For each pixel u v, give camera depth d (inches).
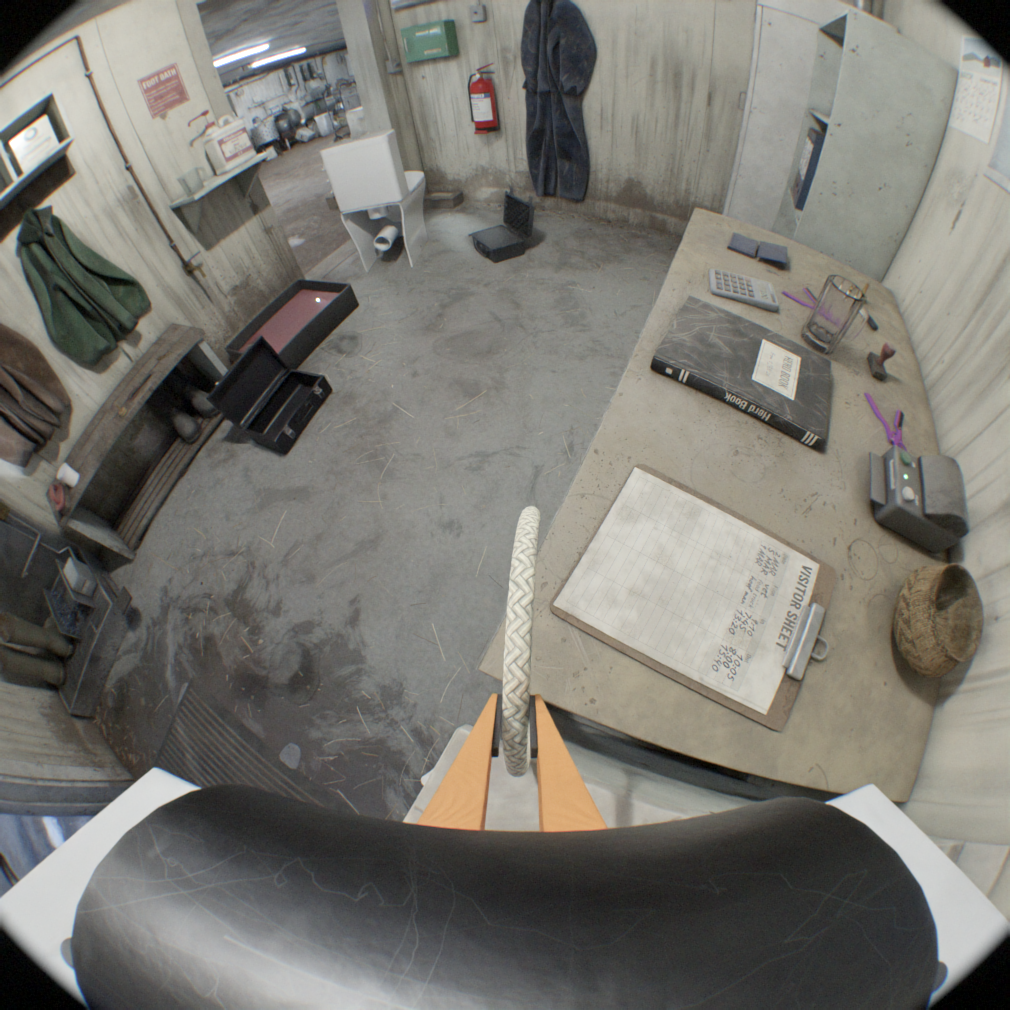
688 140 59.47
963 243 14.07
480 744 4.04
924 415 20.77
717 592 16.98
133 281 42.53
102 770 30.80
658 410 22.02
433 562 50.06
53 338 32.77
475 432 58.54
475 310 71.89
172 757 37.91
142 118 24.77
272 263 70.01
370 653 45.26
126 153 27.24
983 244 11.35
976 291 13.81
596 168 76.18
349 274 84.05
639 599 17.23
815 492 18.91
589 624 16.93
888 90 10.92
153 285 47.85
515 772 5.40
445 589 48.38
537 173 82.43
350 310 74.91
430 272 80.12
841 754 12.56
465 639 45.46
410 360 66.83
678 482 19.73
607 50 45.88
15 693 25.39
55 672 35.12
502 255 78.41
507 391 61.67
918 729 11.89
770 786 24.15
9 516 32.42
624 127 63.12
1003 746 5.77
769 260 29.86
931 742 11.05
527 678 4.93
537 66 53.10
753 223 53.13
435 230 90.71
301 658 45.23
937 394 20.27
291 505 55.52
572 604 17.40
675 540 18.31
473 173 89.78
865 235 28.02
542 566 18.50
